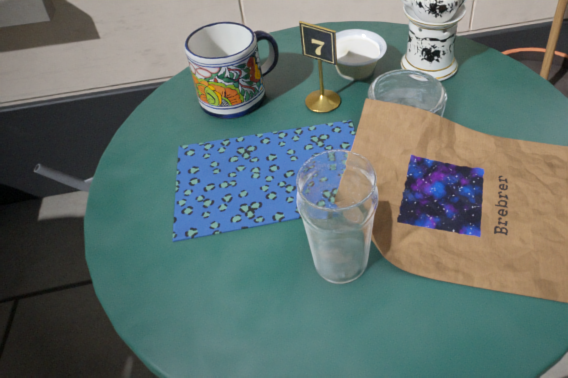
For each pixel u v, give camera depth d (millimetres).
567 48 1671
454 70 744
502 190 584
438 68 728
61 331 1196
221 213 560
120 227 548
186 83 732
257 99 684
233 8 1297
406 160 613
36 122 1331
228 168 609
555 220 554
